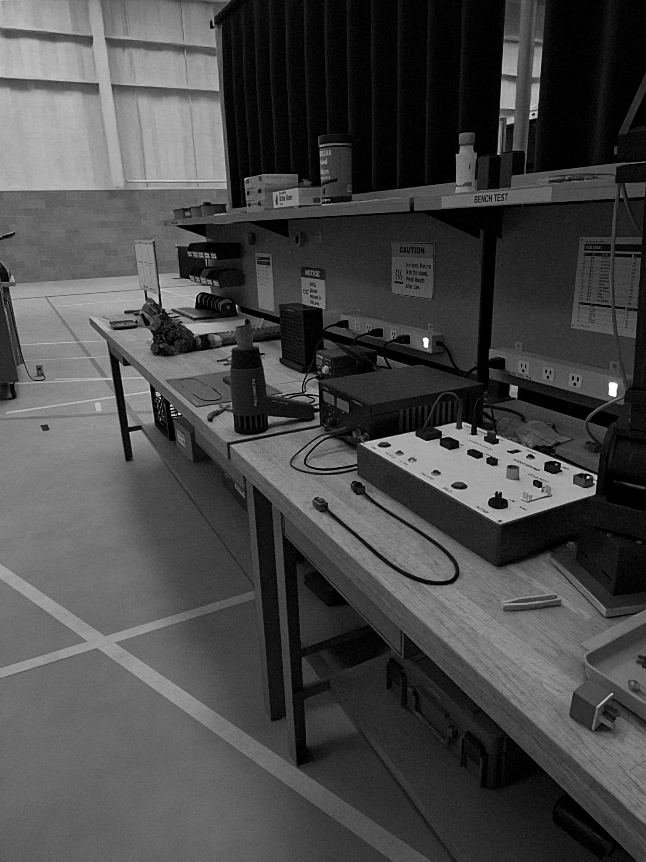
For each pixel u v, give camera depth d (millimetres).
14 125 16487
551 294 1355
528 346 1444
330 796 1457
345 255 2142
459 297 1636
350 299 2166
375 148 2134
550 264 1343
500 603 732
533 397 1684
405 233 1803
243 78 3146
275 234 2654
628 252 1168
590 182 953
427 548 871
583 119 1440
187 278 16394
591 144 1440
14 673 1905
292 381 1832
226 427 1432
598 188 942
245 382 1338
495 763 1210
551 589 765
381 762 1544
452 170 1873
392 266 1889
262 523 1493
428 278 1738
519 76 1533
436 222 1666
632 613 710
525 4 1479
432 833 1360
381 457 1048
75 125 17133
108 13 16784
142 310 2238
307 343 1898
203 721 1693
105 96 16861
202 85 18340
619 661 632
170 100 18056
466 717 1246
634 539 723
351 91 2206
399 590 775
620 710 575
